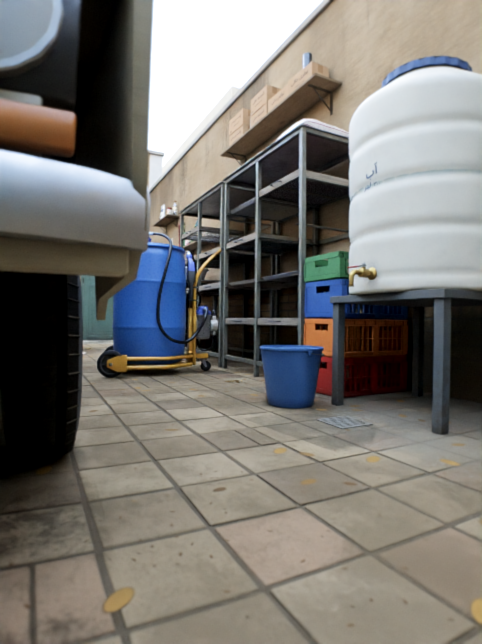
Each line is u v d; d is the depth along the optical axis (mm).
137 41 533
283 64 3518
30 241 487
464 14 1962
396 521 760
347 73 2772
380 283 1561
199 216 3818
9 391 845
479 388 1914
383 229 1559
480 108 1418
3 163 428
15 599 516
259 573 598
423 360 2107
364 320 2099
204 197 3698
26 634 455
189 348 3032
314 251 3025
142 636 463
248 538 700
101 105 795
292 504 834
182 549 660
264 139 3743
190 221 5614
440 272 1433
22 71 471
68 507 797
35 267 491
